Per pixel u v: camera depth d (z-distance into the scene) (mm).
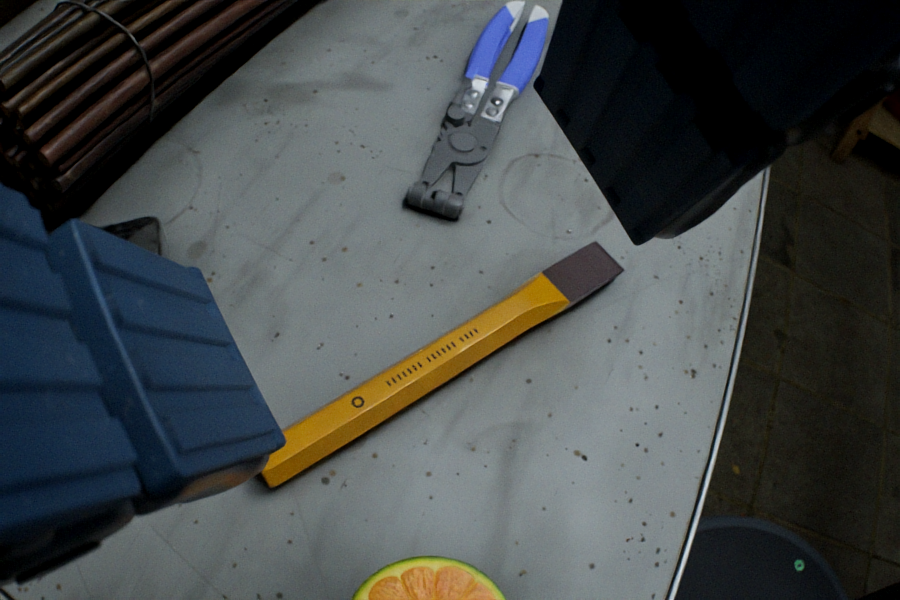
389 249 336
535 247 349
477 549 257
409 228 345
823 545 1237
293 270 322
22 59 257
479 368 305
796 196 1860
